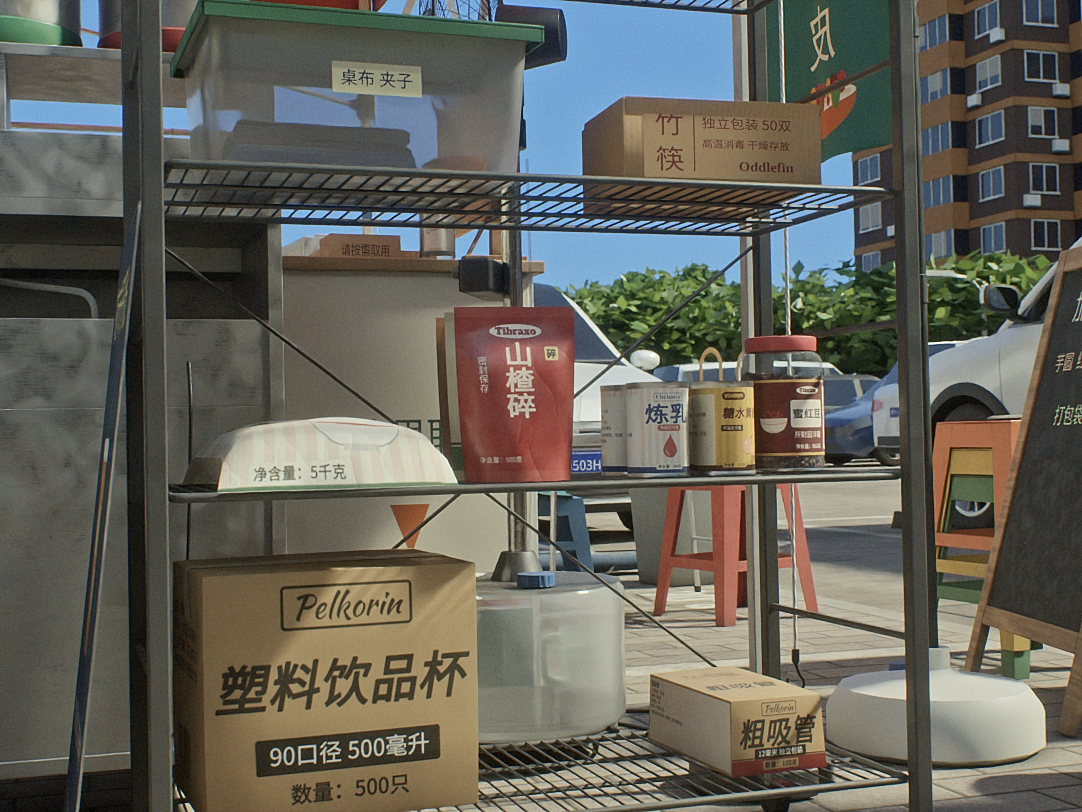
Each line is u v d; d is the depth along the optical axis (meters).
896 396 19.099
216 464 1.622
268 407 2.040
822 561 6.135
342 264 2.797
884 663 3.441
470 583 1.650
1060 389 2.973
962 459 3.401
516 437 1.641
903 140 1.751
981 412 7.414
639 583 5.383
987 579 3.084
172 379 2.000
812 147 1.748
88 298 2.025
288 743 1.567
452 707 1.637
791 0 2.915
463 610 1.645
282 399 2.045
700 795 2.225
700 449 1.752
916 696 1.737
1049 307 3.115
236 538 2.021
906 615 1.751
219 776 1.541
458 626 1.642
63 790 2.337
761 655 2.113
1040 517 2.918
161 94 1.479
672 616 4.398
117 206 1.979
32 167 1.946
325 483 1.554
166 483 1.470
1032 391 3.094
